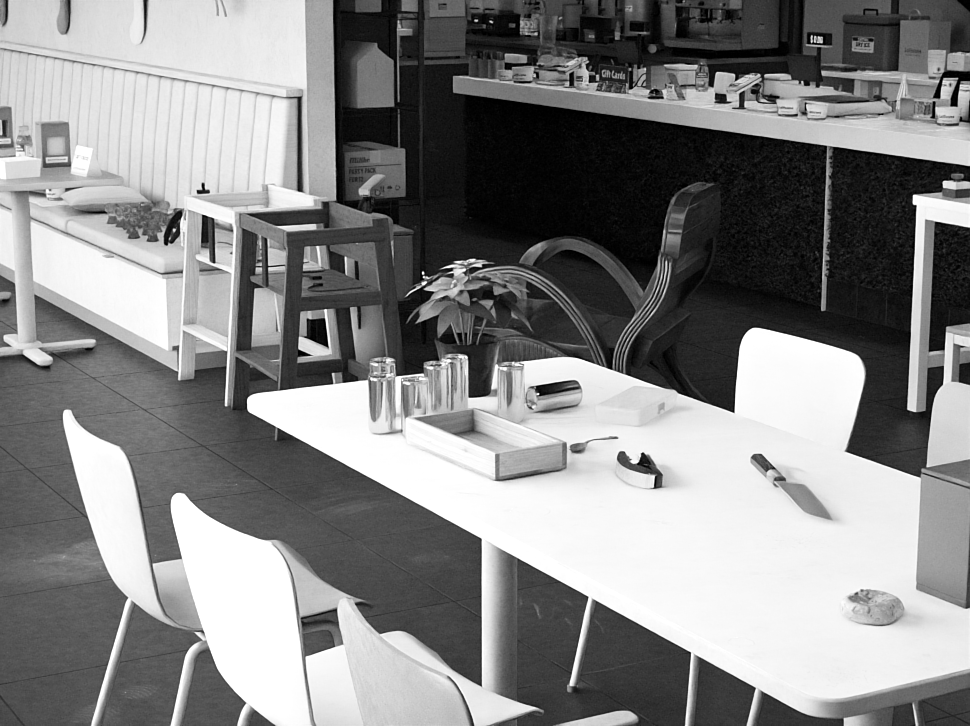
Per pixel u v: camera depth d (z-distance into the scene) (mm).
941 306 8247
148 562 3422
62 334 8415
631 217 10303
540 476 3402
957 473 2738
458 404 3843
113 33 9680
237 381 7043
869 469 3444
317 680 3278
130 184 9286
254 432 6737
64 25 10299
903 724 4225
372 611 4940
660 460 3505
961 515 2710
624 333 6357
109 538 3560
